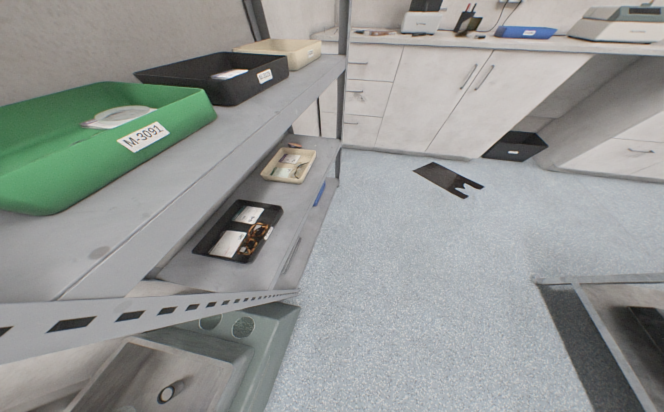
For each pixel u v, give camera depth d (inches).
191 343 15.58
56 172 5.31
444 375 26.60
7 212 5.73
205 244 20.00
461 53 35.69
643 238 42.87
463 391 25.53
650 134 42.62
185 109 8.37
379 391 25.42
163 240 6.19
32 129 8.09
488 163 62.40
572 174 58.90
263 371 17.88
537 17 41.90
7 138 7.59
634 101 42.73
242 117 10.61
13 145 7.73
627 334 24.41
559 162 55.68
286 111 12.04
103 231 5.31
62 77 10.37
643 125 41.19
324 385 25.75
